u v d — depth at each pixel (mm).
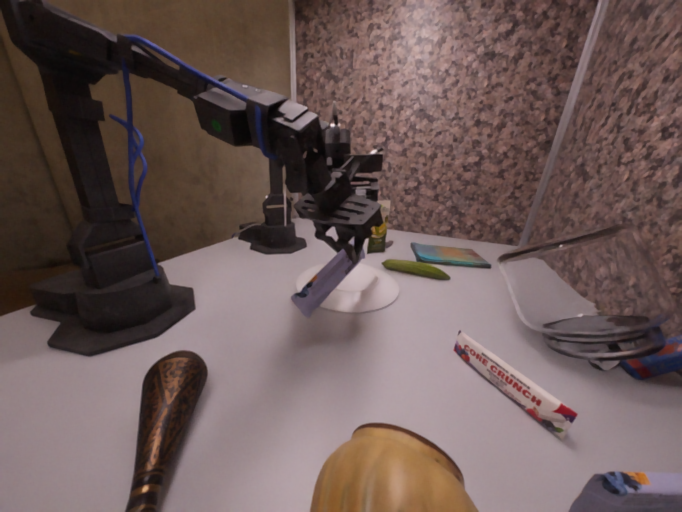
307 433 254
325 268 348
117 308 370
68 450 228
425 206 1054
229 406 279
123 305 373
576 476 225
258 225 907
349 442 165
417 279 630
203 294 514
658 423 277
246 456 231
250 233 869
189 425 256
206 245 1836
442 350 381
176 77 246
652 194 442
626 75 556
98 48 247
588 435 262
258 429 255
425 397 300
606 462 237
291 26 1011
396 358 361
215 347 367
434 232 1075
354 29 940
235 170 1508
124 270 397
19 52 1886
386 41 913
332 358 356
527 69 788
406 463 136
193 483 209
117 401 278
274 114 235
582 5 697
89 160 333
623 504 178
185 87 244
